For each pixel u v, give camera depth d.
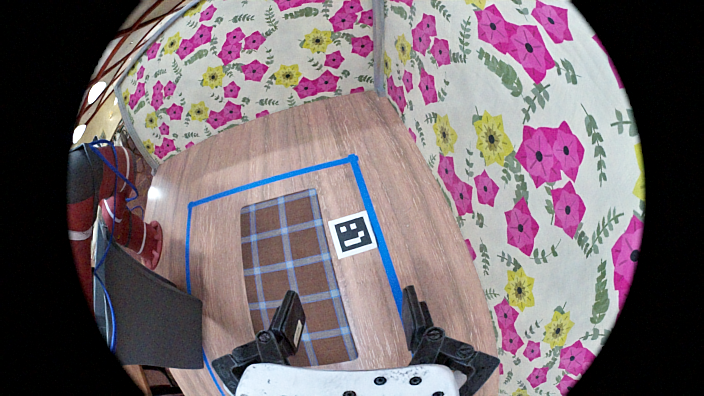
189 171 0.649
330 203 0.551
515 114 0.230
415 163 0.602
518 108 0.219
